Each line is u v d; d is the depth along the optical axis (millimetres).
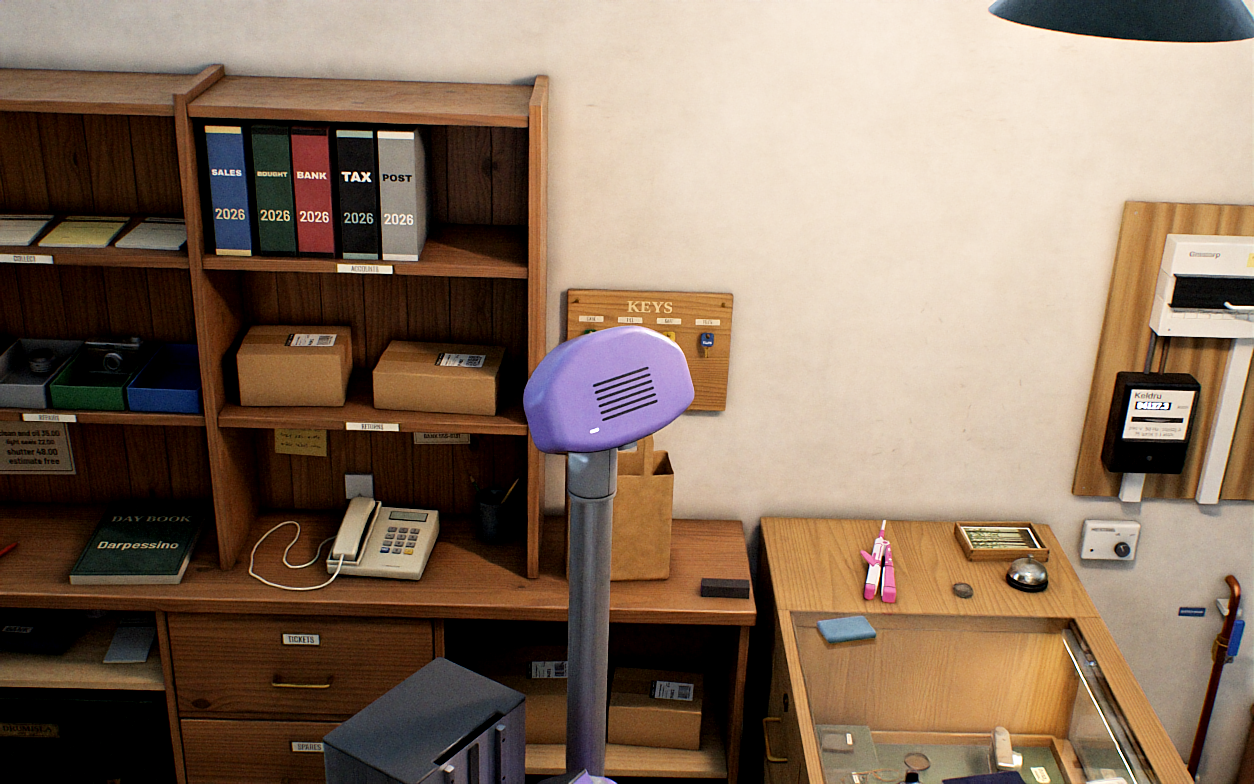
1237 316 2832
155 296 2863
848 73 2695
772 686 2816
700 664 3249
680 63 2684
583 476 1668
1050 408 2998
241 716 2879
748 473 3056
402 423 2705
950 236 2834
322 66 2680
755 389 2972
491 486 3053
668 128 2736
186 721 2877
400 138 2490
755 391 2974
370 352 2919
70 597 2734
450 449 3016
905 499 3087
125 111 2448
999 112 2729
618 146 2750
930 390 2977
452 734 1730
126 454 3013
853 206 2806
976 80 2703
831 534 3015
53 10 2631
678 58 2680
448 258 2608
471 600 2765
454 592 2789
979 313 2905
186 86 2485
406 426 2708
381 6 2634
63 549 2884
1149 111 2731
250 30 2650
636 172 2773
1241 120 2740
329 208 2542
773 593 2804
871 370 2956
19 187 2765
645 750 3026
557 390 1549
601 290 2861
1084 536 3105
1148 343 2917
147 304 2870
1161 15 1663
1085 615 2757
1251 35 1705
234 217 2548
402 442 3007
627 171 2772
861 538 3004
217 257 2567
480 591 2796
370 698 2857
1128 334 2908
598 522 1698
